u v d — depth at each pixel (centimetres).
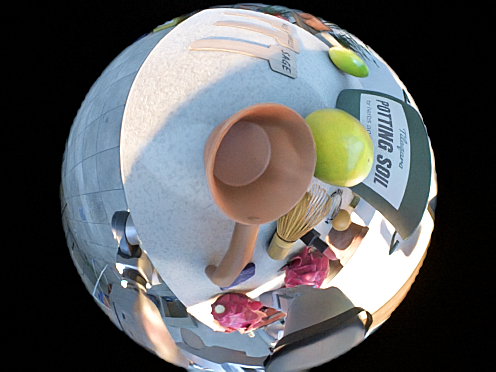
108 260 67.6
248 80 8.9
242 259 8.6
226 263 9.3
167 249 12.1
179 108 7.8
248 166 12.1
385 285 12.7
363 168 7.1
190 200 11.4
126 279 15.6
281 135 10.0
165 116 7.6
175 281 14.6
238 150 11.1
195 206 11.8
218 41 5.1
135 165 7.8
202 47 5.1
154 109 6.8
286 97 11.0
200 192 11.5
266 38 6.2
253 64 8.1
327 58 9.5
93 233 50.4
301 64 9.4
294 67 9.2
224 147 10.5
